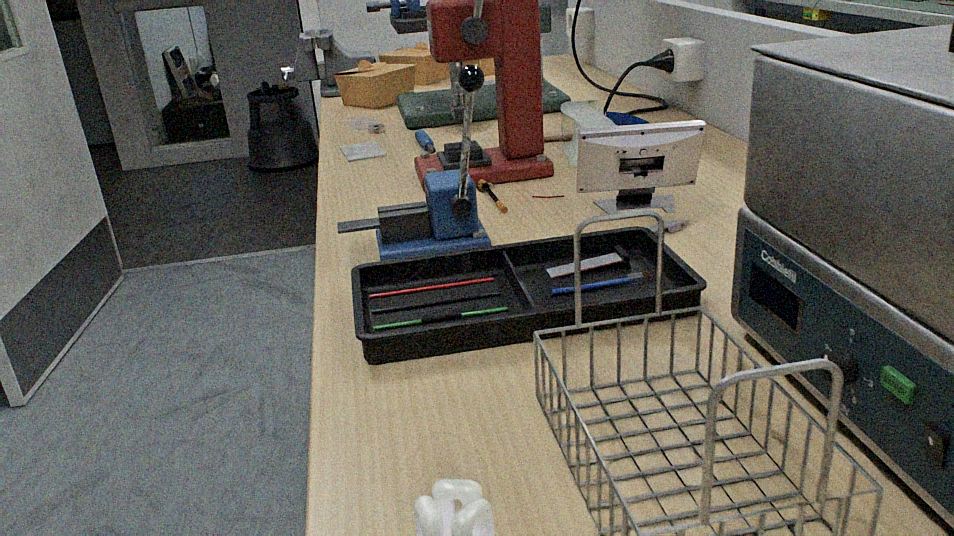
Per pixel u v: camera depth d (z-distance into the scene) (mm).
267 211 3729
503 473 487
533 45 976
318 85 2933
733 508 444
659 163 875
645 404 543
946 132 365
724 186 944
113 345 2584
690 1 3067
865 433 460
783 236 527
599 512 426
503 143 1038
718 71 1157
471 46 961
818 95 461
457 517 293
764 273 552
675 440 504
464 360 615
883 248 422
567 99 1348
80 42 4947
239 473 1916
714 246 782
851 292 456
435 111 1319
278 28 4443
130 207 3946
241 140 4662
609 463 488
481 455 505
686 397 547
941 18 2030
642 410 532
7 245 2262
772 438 499
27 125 2449
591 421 525
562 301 688
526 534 437
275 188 4059
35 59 2545
